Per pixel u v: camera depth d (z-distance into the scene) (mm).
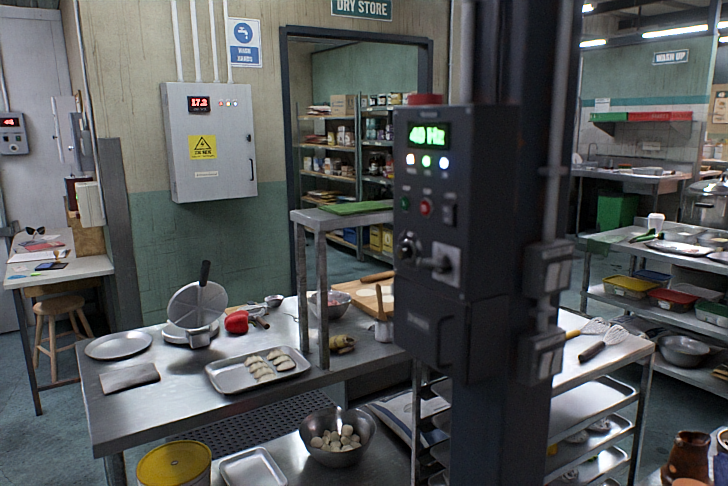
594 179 6902
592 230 7166
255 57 2995
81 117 2914
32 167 3850
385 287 2152
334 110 5843
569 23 762
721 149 7803
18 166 3802
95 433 1220
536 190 830
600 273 5209
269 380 1411
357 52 6040
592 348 1464
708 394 2928
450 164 780
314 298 1971
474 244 779
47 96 3812
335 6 3198
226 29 2831
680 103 6060
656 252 2762
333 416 2239
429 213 834
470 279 789
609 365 1430
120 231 2787
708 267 2541
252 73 3009
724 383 2660
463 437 1005
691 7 9281
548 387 960
